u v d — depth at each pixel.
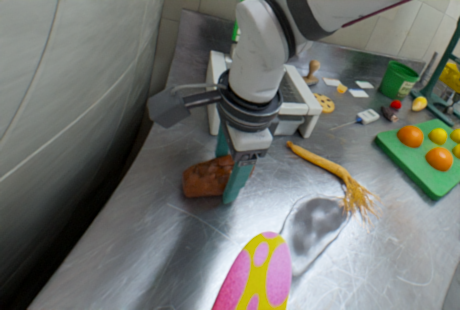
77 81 0.194
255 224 0.228
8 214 0.226
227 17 0.592
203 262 0.197
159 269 0.191
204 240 0.206
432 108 0.804
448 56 0.876
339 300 0.210
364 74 0.904
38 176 0.227
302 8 0.152
